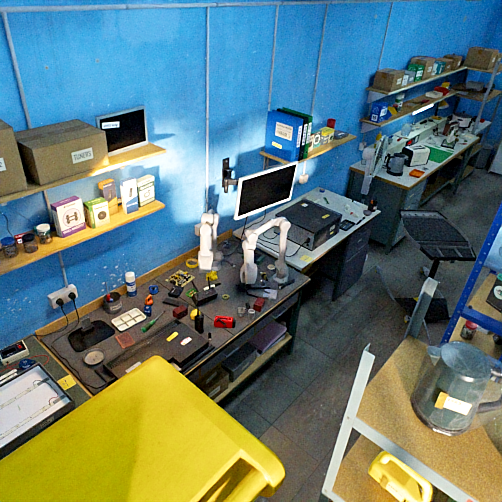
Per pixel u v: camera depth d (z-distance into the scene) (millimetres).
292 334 3348
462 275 4572
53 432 1412
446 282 4450
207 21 2407
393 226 4610
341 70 3728
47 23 1805
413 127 5291
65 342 2400
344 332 3743
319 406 3098
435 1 4601
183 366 2291
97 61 2034
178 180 2769
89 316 2581
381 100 4587
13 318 2260
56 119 2001
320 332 3724
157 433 1438
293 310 3228
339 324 3823
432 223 3977
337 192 4694
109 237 2528
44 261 2262
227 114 2864
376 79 4130
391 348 3621
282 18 2889
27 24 1750
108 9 1957
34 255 1956
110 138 2061
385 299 4155
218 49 2574
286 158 3187
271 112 3111
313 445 2844
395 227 4601
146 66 2248
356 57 3830
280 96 3222
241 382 2979
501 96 6231
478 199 6168
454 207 5905
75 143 1838
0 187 1677
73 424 1440
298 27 3054
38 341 2326
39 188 1782
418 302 1295
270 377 3286
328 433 2924
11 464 1316
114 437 1414
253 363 3109
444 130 5712
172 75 2397
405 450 1051
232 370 2880
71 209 2058
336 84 3760
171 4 2189
